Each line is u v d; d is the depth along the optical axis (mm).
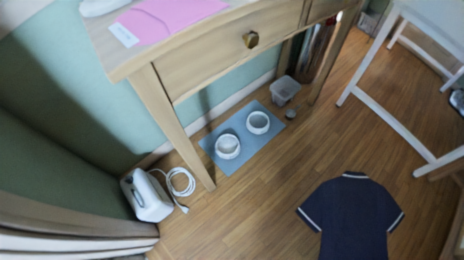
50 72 367
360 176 978
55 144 491
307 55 1083
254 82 1199
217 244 827
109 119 629
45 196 320
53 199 343
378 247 785
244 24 322
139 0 286
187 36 237
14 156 277
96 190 592
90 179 599
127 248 590
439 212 841
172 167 1010
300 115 1178
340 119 1168
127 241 549
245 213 901
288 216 893
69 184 450
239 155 1046
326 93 1270
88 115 548
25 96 341
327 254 791
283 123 1145
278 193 950
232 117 1163
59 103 439
